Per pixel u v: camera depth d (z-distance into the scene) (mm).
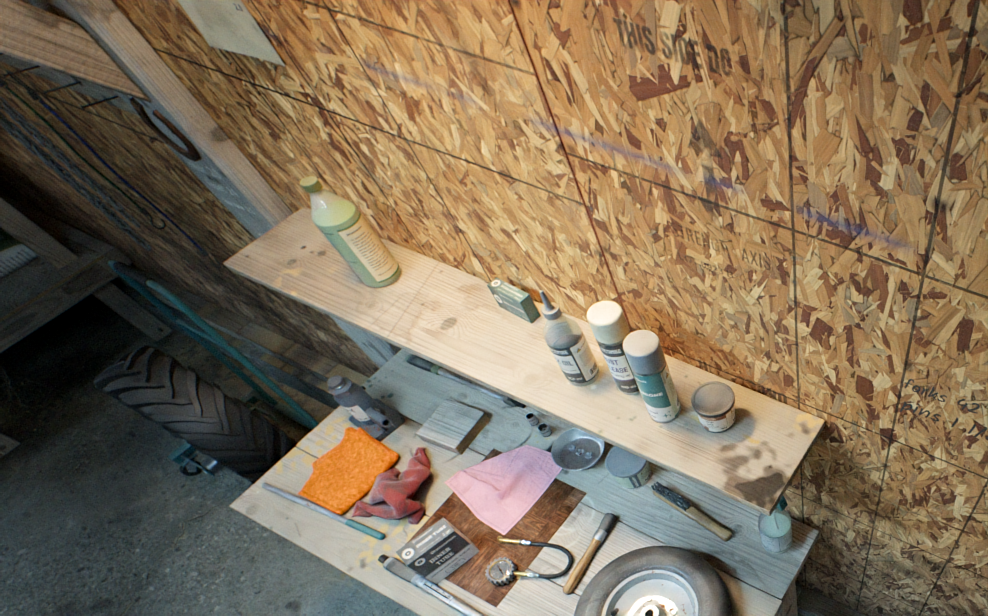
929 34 596
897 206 766
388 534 1648
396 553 1621
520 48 838
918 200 746
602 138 901
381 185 1298
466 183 1151
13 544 2570
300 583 2498
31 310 2644
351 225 1278
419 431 1764
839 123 713
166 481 2724
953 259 791
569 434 1775
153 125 1420
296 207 1579
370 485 1698
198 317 2127
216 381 3001
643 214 994
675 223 977
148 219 2242
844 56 649
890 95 660
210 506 2666
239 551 2564
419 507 1647
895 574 1723
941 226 760
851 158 742
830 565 1902
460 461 1763
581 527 1664
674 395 1189
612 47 770
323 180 1397
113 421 2879
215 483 2722
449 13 845
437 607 1551
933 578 1626
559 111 897
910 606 1871
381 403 1834
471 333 1340
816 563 1946
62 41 1190
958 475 1183
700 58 727
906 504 1370
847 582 1956
